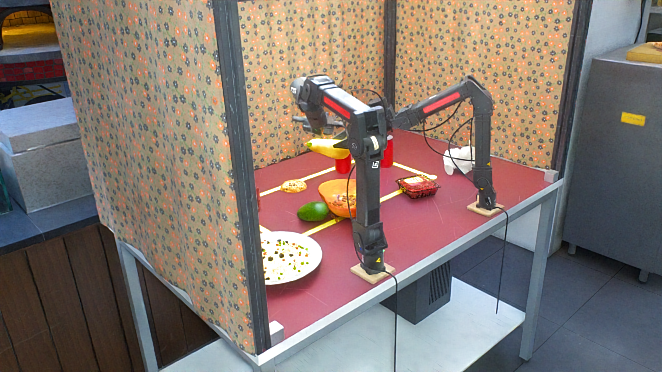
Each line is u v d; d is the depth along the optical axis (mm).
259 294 1192
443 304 2459
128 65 1253
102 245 1998
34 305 1875
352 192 1948
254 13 2028
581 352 2493
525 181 2057
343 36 2358
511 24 2069
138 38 1184
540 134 2114
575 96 1941
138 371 2252
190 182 1183
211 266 1256
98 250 1979
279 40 2140
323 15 2250
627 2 2938
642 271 2940
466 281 3028
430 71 2420
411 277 1590
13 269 1793
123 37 1226
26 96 5594
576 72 1891
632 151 2757
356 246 1492
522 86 2104
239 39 967
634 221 2858
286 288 1474
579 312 2754
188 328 2368
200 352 2232
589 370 2390
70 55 1572
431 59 2396
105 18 1278
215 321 1336
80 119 1675
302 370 2122
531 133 2135
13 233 1772
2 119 1989
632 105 2690
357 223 1475
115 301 2088
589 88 2820
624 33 3032
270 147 2270
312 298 1429
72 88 1638
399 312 2399
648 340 2553
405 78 2549
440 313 2415
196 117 1083
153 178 1361
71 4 1419
